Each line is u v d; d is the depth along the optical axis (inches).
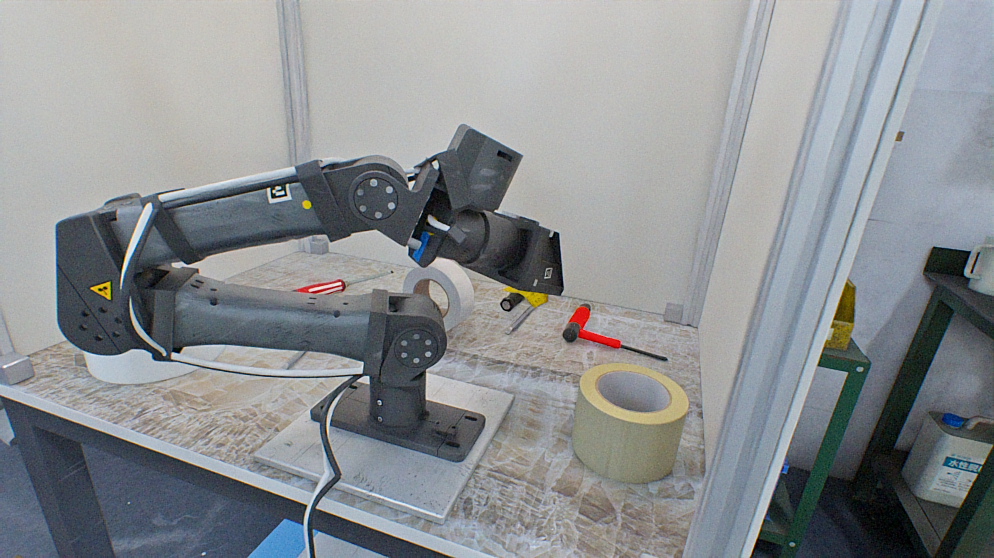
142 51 28.38
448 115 36.47
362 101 38.29
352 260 42.49
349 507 18.17
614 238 35.58
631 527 18.13
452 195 17.39
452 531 17.43
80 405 22.34
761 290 11.77
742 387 11.93
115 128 27.76
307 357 27.45
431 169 16.92
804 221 10.33
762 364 11.60
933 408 65.35
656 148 32.69
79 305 16.08
